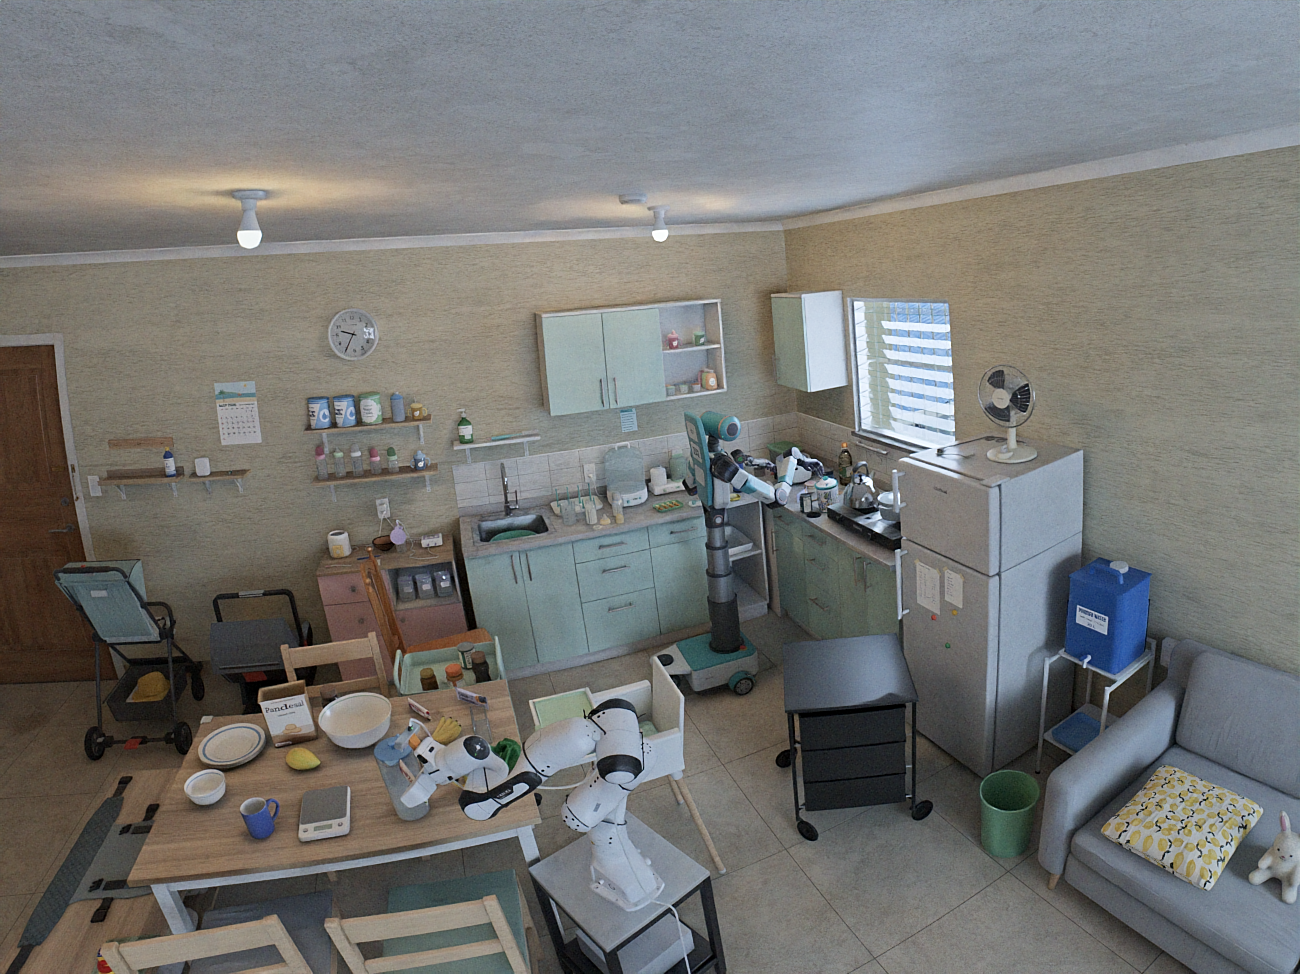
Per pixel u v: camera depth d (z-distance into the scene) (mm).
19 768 1539
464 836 1292
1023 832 1716
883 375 5030
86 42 505
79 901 881
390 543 3154
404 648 2652
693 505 3682
